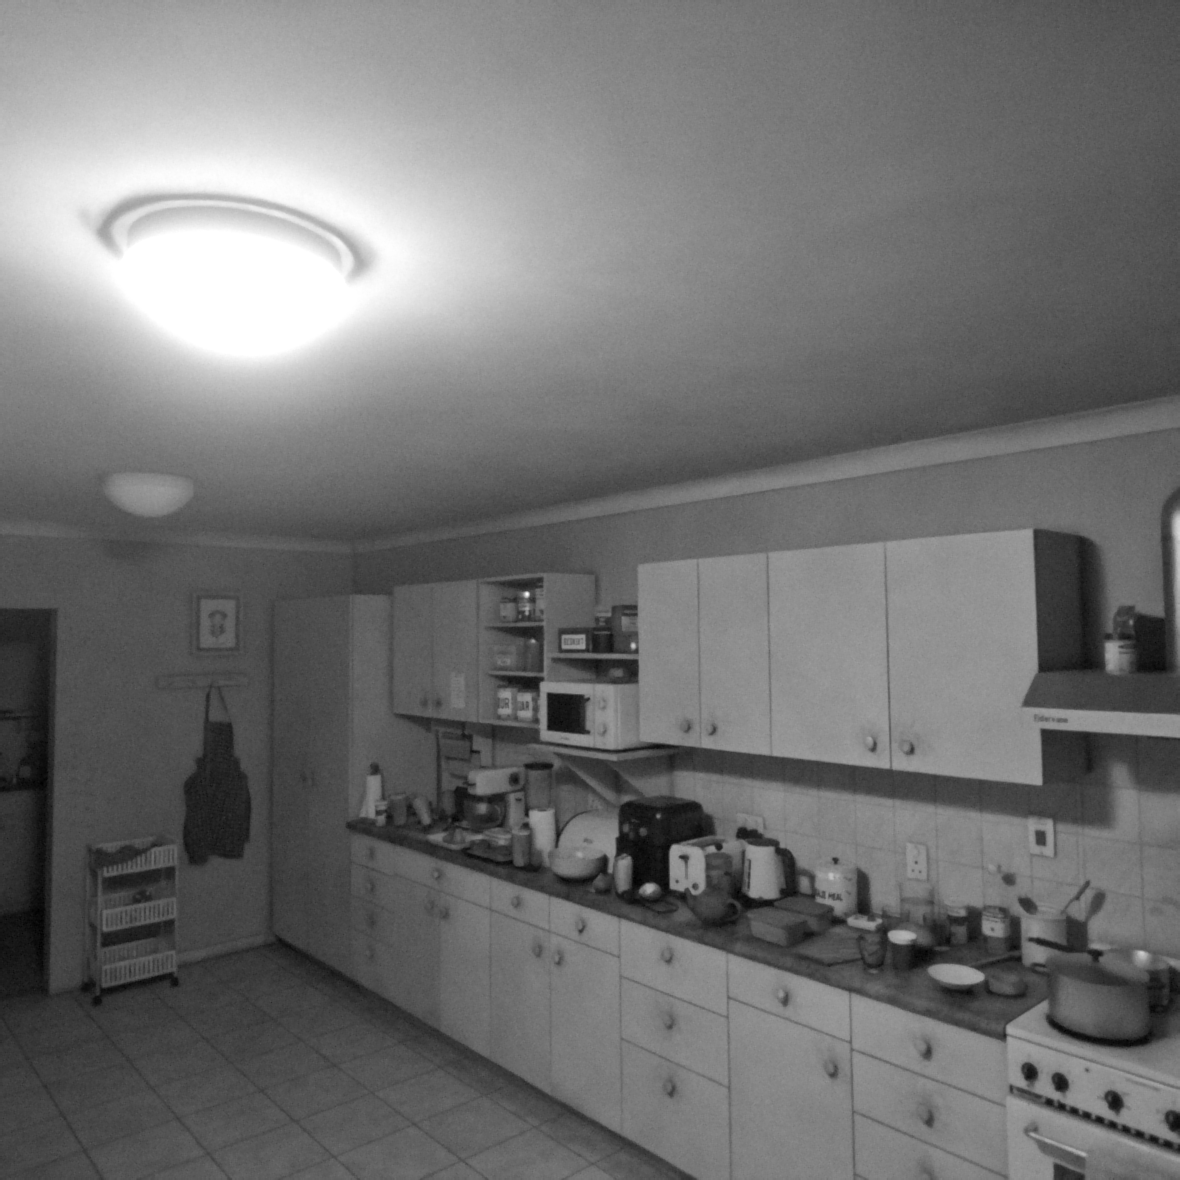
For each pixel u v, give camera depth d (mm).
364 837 4768
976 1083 2347
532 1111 3631
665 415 2670
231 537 5583
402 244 1489
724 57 1014
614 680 3821
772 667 3169
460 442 3014
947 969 2568
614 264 1578
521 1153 3337
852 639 2938
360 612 5024
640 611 3658
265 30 962
